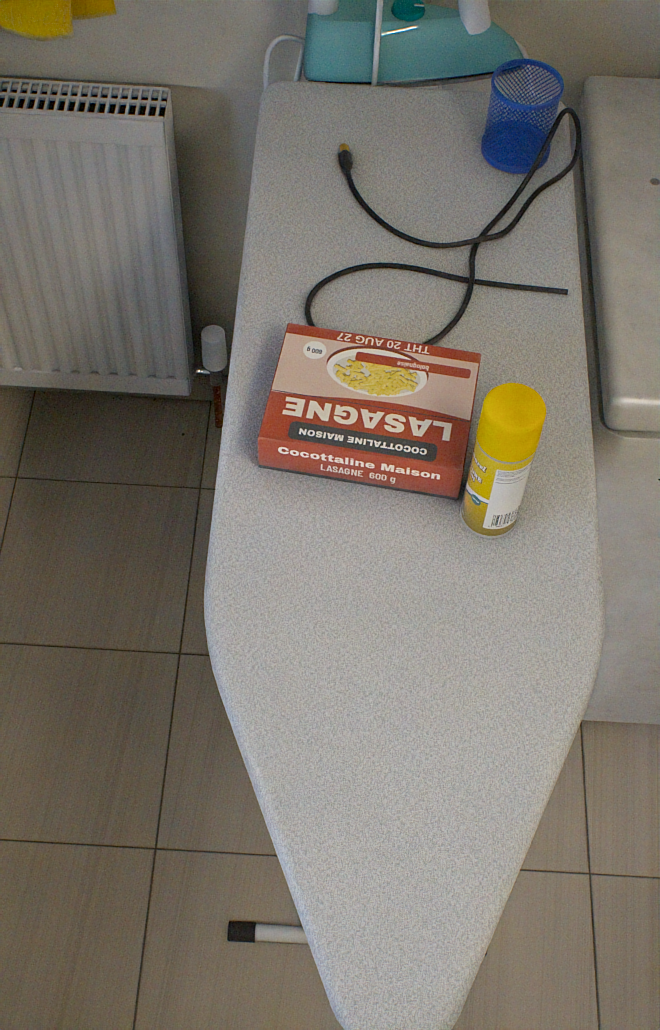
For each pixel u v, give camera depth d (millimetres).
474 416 1323
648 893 1959
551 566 1230
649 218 1525
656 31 1727
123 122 1772
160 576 2228
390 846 1079
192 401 2432
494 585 1217
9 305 2097
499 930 1922
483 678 1165
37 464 2345
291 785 1105
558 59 1772
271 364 1351
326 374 1282
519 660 1176
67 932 1901
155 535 2272
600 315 1471
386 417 1256
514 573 1225
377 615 1196
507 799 1104
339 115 1561
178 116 1885
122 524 2282
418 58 1592
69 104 1788
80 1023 1834
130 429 2393
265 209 1472
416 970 1026
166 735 2071
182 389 2257
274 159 1517
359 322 1386
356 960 1029
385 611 1198
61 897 1928
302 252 1438
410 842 1082
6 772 2030
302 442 1237
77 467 2344
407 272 1427
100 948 1890
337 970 1024
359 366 1289
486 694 1156
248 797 2020
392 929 1043
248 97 1851
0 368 2235
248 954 1892
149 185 1873
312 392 1269
